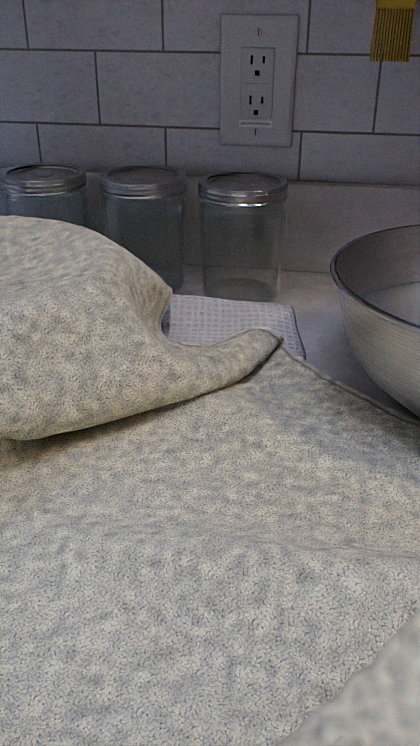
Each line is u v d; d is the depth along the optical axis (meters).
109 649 0.335
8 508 0.425
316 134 0.748
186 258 0.822
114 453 0.477
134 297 0.541
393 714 0.299
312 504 0.430
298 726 0.296
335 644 0.323
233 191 0.647
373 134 0.738
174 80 0.746
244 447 0.481
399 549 0.391
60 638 0.340
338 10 0.688
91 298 0.473
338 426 0.508
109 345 0.470
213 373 0.520
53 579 0.370
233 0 0.699
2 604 0.358
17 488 0.443
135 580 0.362
